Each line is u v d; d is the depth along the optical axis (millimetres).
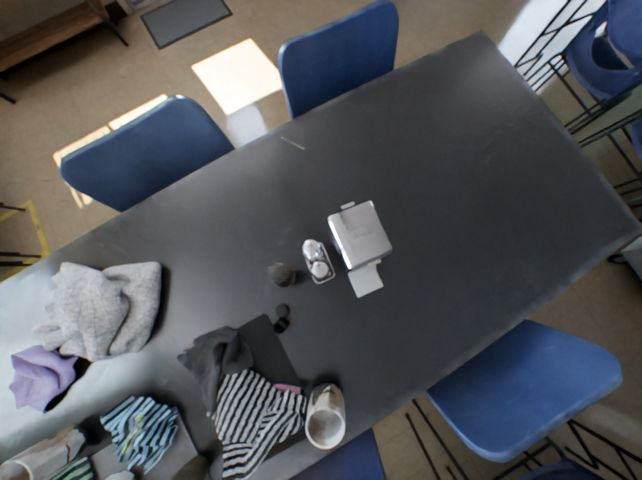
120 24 1398
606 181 448
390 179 442
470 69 486
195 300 403
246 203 432
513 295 409
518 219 432
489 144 457
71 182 373
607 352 334
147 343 391
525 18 1433
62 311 315
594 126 1307
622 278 1162
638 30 629
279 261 415
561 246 425
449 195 438
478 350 394
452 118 465
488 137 460
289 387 378
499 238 426
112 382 380
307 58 431
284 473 361
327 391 340
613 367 316
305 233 424
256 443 332
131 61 1351
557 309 1134
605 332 1117
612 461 1022
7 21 1169
